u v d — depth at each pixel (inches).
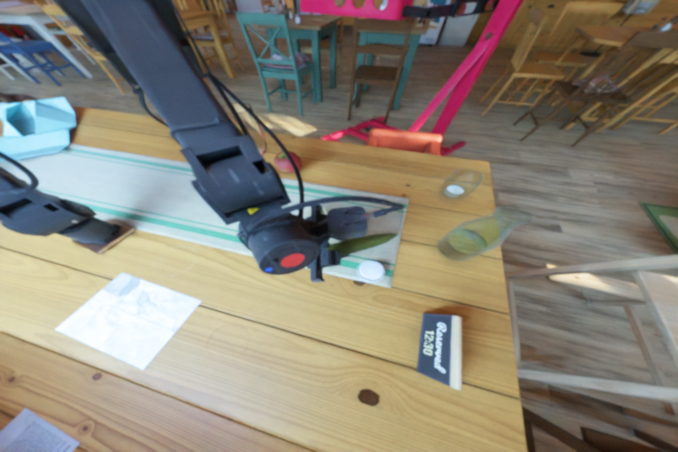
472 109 92.77
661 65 68.59
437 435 10.02
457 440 9.92
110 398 19.32
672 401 16.87
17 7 104.71
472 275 15.08
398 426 10.22
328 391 11.06
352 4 32.01
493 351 12.15
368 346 12.33
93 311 13.62
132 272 15.33
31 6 106.96
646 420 28.76
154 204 19.54
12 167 23.14
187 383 11.30
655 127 82.29
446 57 142.01
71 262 15.85
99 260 15.95
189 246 16.70
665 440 28.92
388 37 71.83
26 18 96.54
